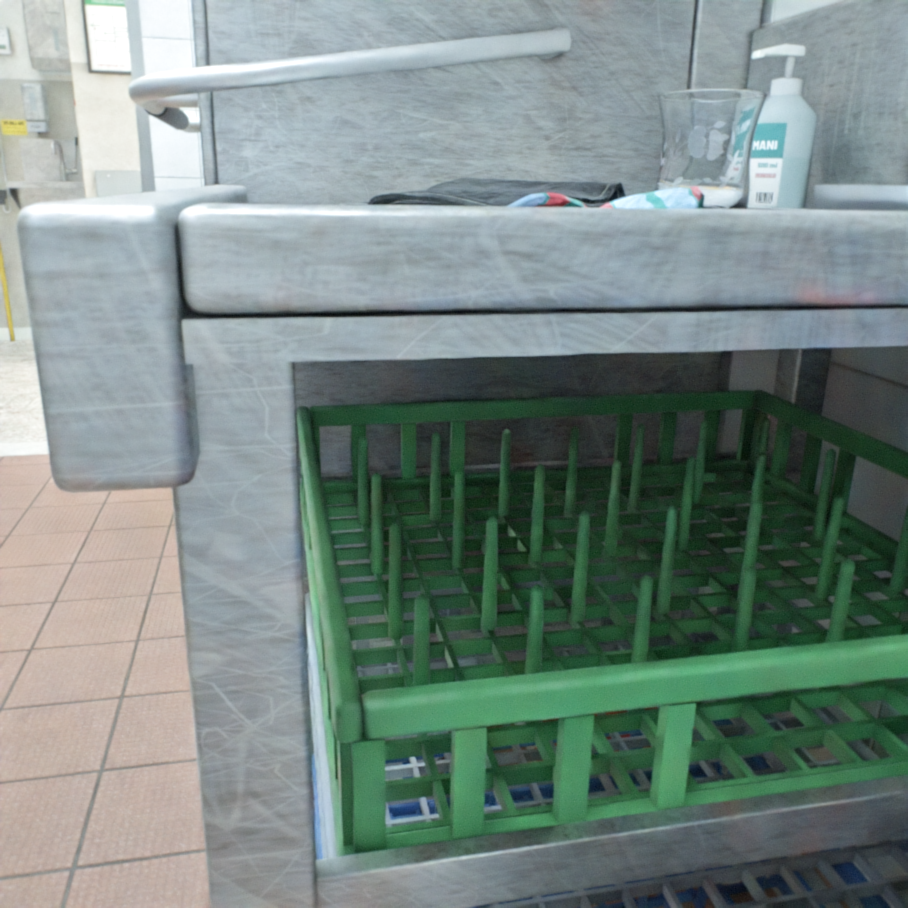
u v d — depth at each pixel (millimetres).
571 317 250
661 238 248
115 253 219
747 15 1072
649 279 251
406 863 363
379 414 815
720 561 701
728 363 1241
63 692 1545
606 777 732
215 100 980
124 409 231
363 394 1122
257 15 962
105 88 3833
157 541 2194
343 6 978
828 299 267
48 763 1358
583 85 1061
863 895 624
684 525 701
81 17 3729
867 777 426
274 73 925
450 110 1037
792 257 259
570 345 252
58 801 1275
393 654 552
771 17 1094
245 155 1005
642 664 380
